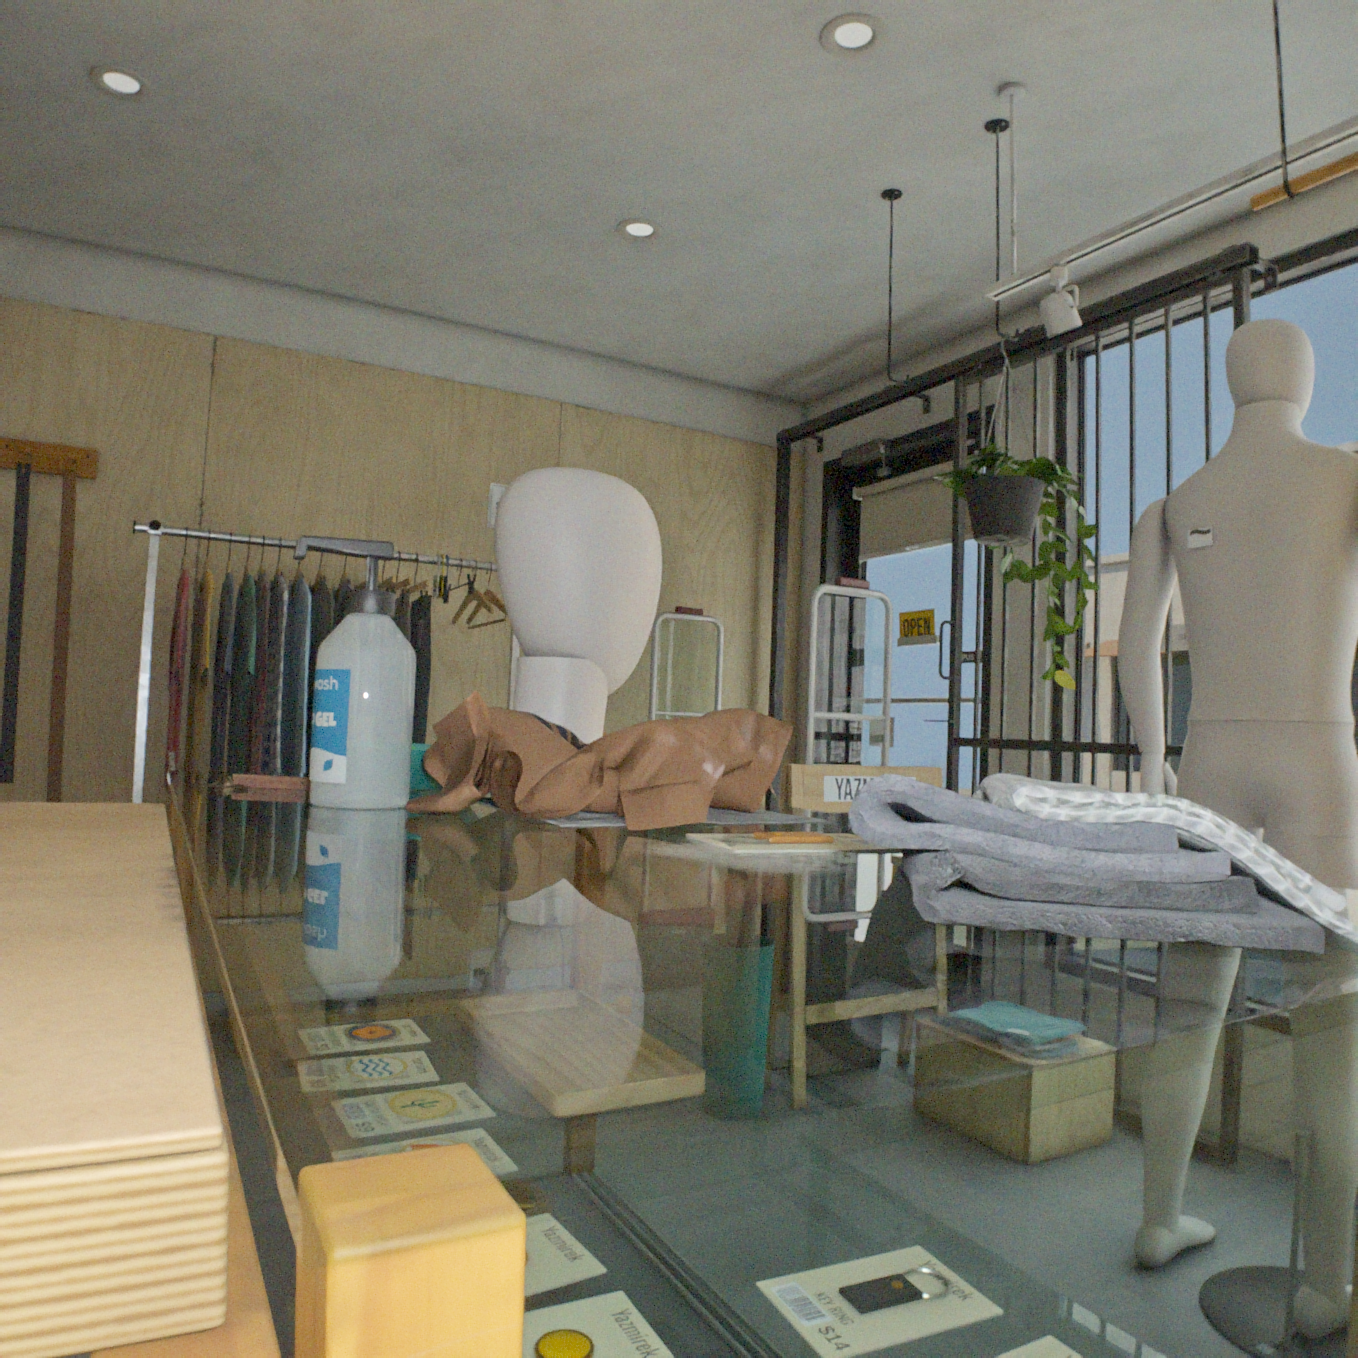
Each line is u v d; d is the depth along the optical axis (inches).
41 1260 5.81
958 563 123.36
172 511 118.82
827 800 106.26
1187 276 96.00
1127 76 78.43
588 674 35.02
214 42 78.34
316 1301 5.10
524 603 34.60
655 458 152.17
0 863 16.12
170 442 118.81
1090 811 12.44
